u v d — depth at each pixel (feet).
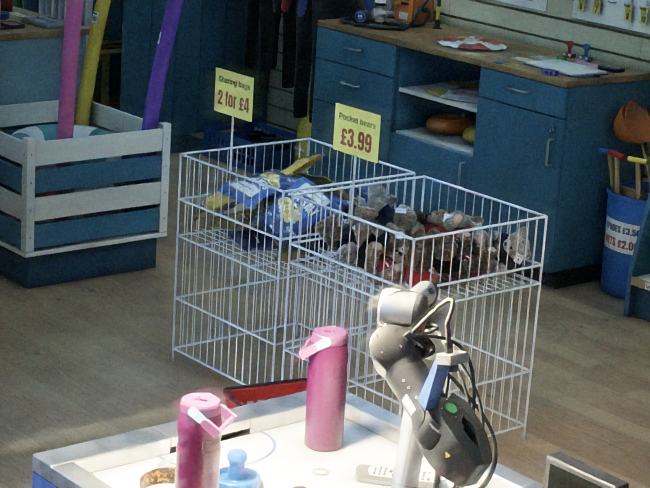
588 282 24.506
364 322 22.178
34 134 23.782
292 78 29.580
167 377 19.823
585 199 24.001
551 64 24.109
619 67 24.192
